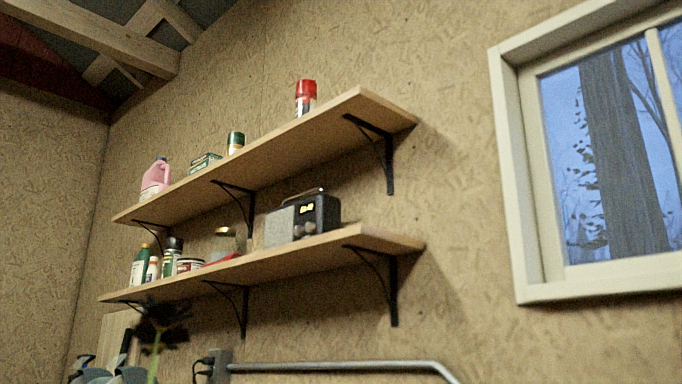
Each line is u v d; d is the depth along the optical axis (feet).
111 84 10.610
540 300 3.108
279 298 5.125
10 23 9.955
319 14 5.890
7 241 9.004
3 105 9.502
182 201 6.295
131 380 4.850
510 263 3.400
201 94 7.770
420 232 4.018
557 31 3.582
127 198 8.979
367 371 4.064
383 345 4.011
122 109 10.457
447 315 3.654
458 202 3.825
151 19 8.776
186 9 8.427
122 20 9.109
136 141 9.371
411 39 4.648
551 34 3.613
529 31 3.698
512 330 3.278
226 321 5.723
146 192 7.015
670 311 2.687
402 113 4.194
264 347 5.105
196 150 7.409
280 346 4.927
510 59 3.896
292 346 4.799
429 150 4.161
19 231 9.170
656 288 2.674
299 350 4.714
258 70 6.634
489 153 3.733
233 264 4.550
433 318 3.734
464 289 3.605
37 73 10.068
